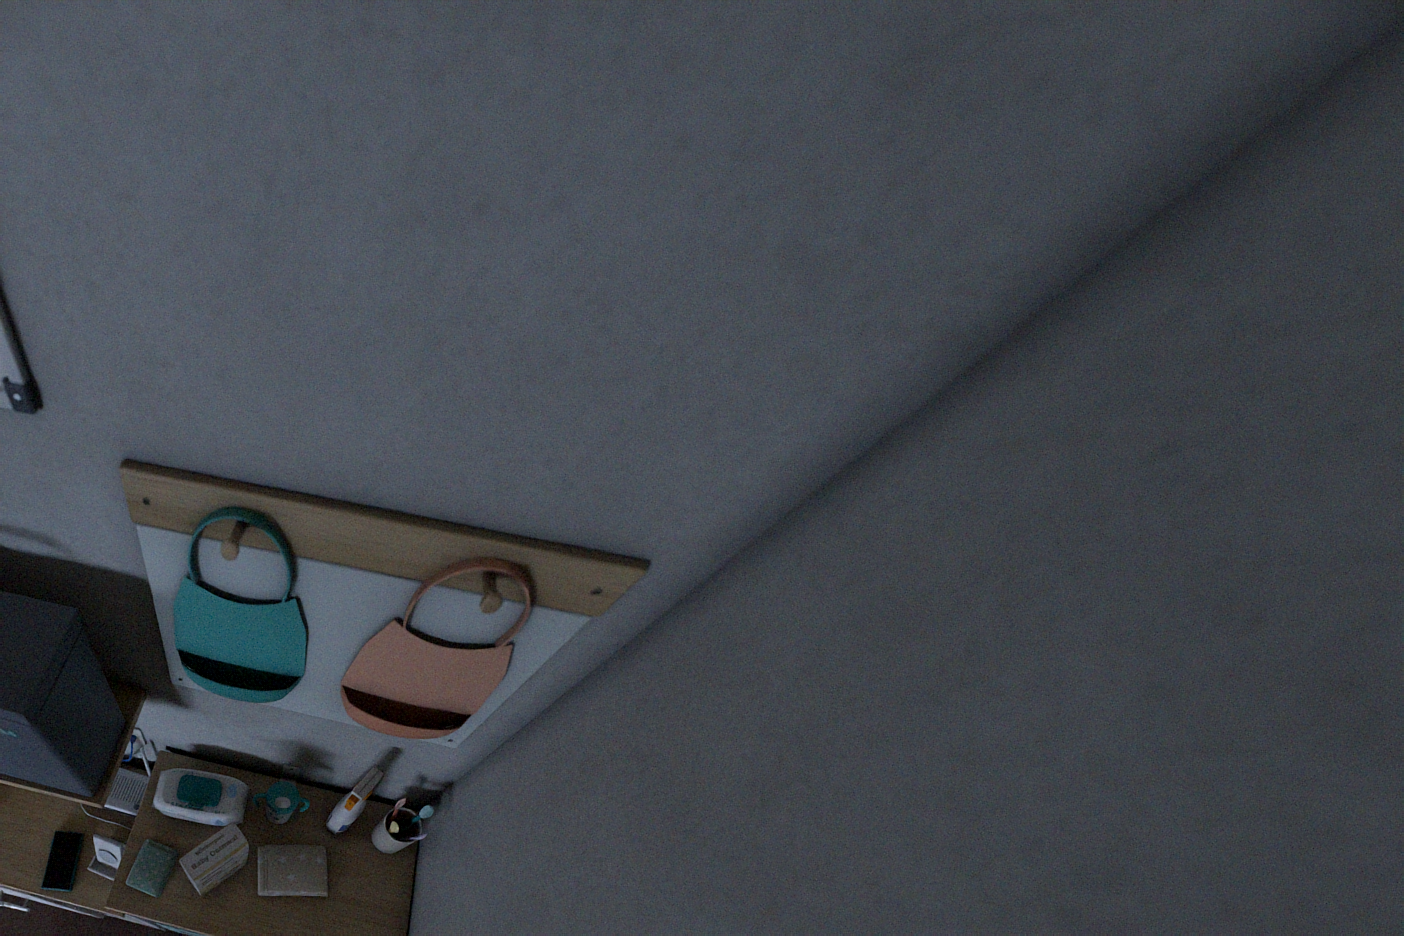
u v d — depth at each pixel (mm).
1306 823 142
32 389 379
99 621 653
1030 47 175
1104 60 174
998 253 217
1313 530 151
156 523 458
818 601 296
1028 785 196
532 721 614
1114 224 203
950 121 192
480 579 426
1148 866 165
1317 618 147
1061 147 191
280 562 465
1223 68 171
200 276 293
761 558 343
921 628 243
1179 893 158
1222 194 184
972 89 185
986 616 220
